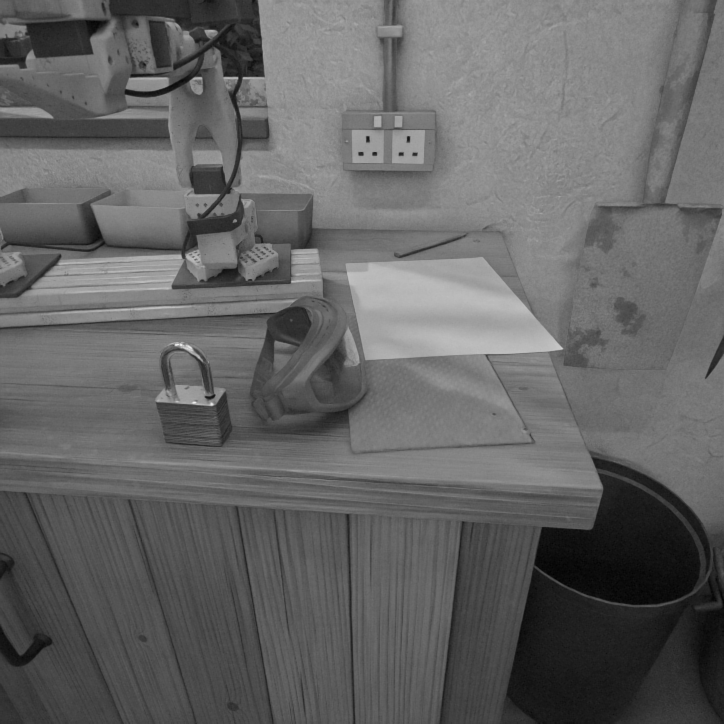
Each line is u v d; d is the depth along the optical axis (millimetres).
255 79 1057
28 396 511
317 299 532
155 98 1091
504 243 898
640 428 1130
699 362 1044
